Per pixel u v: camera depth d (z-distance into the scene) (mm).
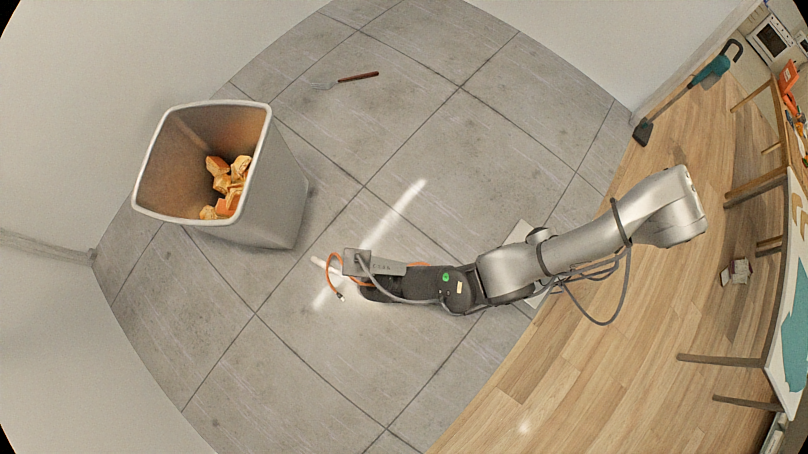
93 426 307
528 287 355
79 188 533
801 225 800
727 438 1161
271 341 643
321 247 698
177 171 522
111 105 508
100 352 481
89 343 464
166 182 494
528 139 776
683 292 1470
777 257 1532
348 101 795
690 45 483
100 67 414
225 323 649
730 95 1986
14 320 257
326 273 677
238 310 658
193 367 617
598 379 1359
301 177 670
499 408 1333
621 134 795
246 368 625
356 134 770
